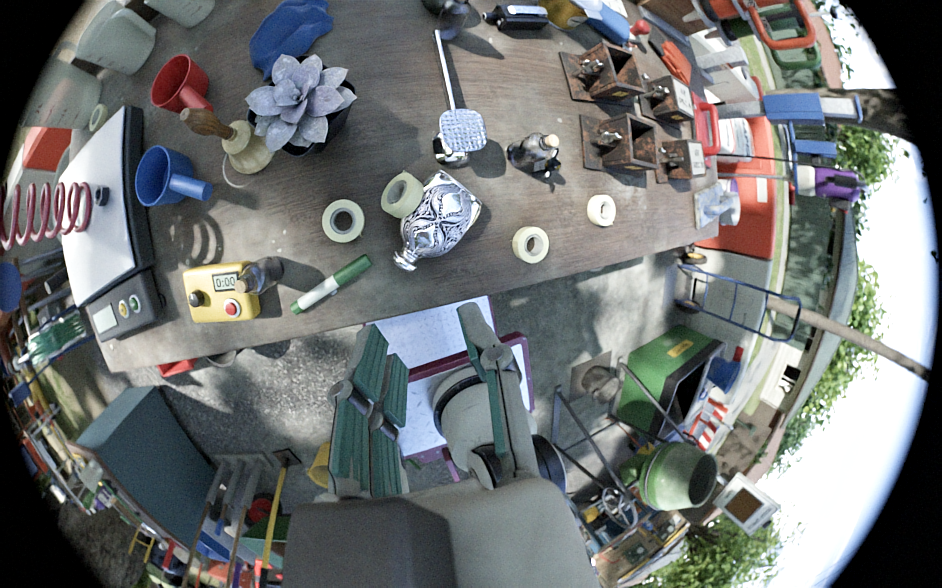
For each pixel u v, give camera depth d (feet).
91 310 0.502
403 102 1.012
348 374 0.390
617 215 1.491
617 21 0.995
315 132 0.687
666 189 1.588
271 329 1.086
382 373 0.453
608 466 3.928
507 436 0.255
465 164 1.167
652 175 1.514
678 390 6.860
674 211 1.668
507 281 1.377
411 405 1.484
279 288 1.058
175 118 0.635
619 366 6.132
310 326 1.144
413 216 1.043
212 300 0.850
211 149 0.780
